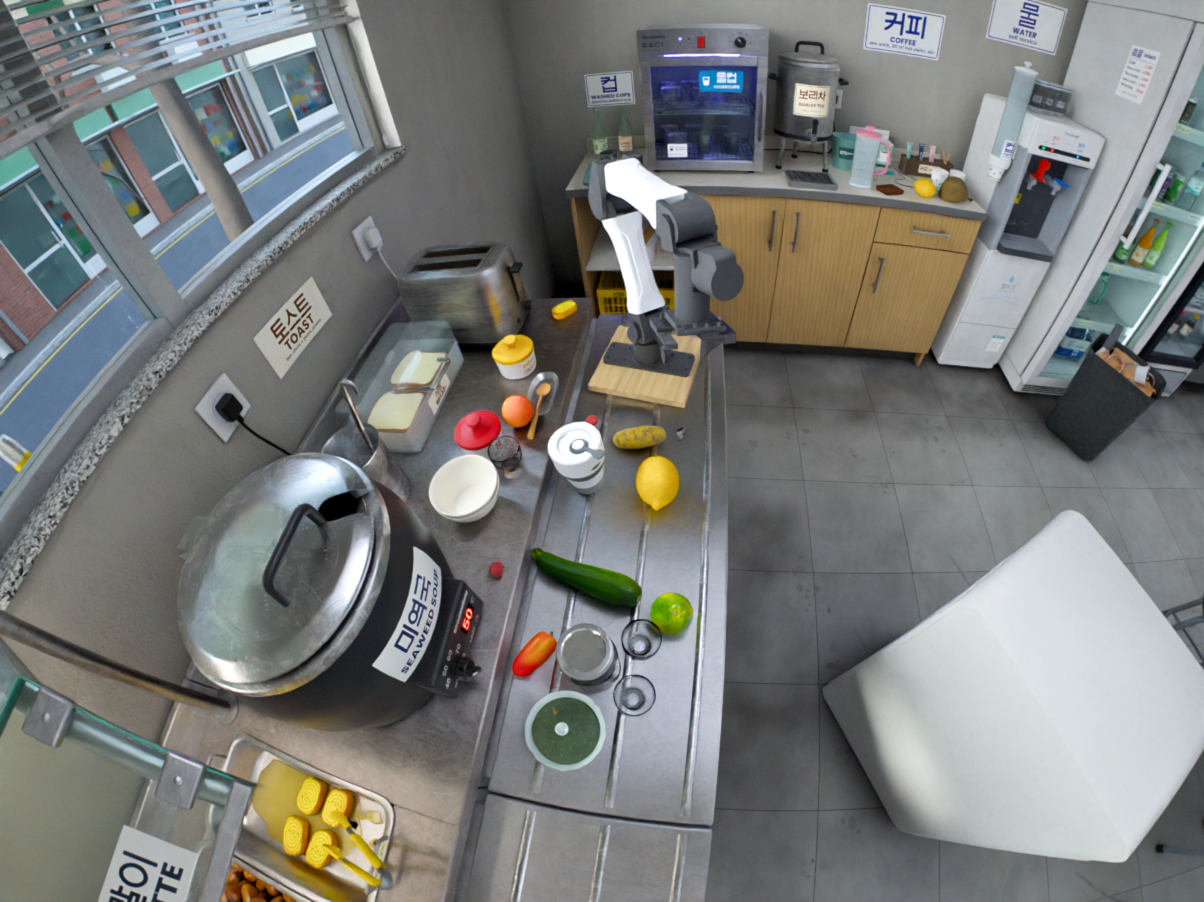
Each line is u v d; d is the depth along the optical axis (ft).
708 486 2.729
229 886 1.294
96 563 1.404
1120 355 4.487
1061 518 2.142
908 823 2.844
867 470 5.773
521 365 3.175
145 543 1.679
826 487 5.703
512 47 5.478
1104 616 1.665
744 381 7.078
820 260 5.795
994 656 1.810
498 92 5.356
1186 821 2.031
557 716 1.813
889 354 7.036
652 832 1.605
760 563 5.180
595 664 1.757
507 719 2.000
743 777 3.719
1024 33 3.727
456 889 1.475
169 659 1.731
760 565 5.164
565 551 2.573
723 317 6.858
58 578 1.212
